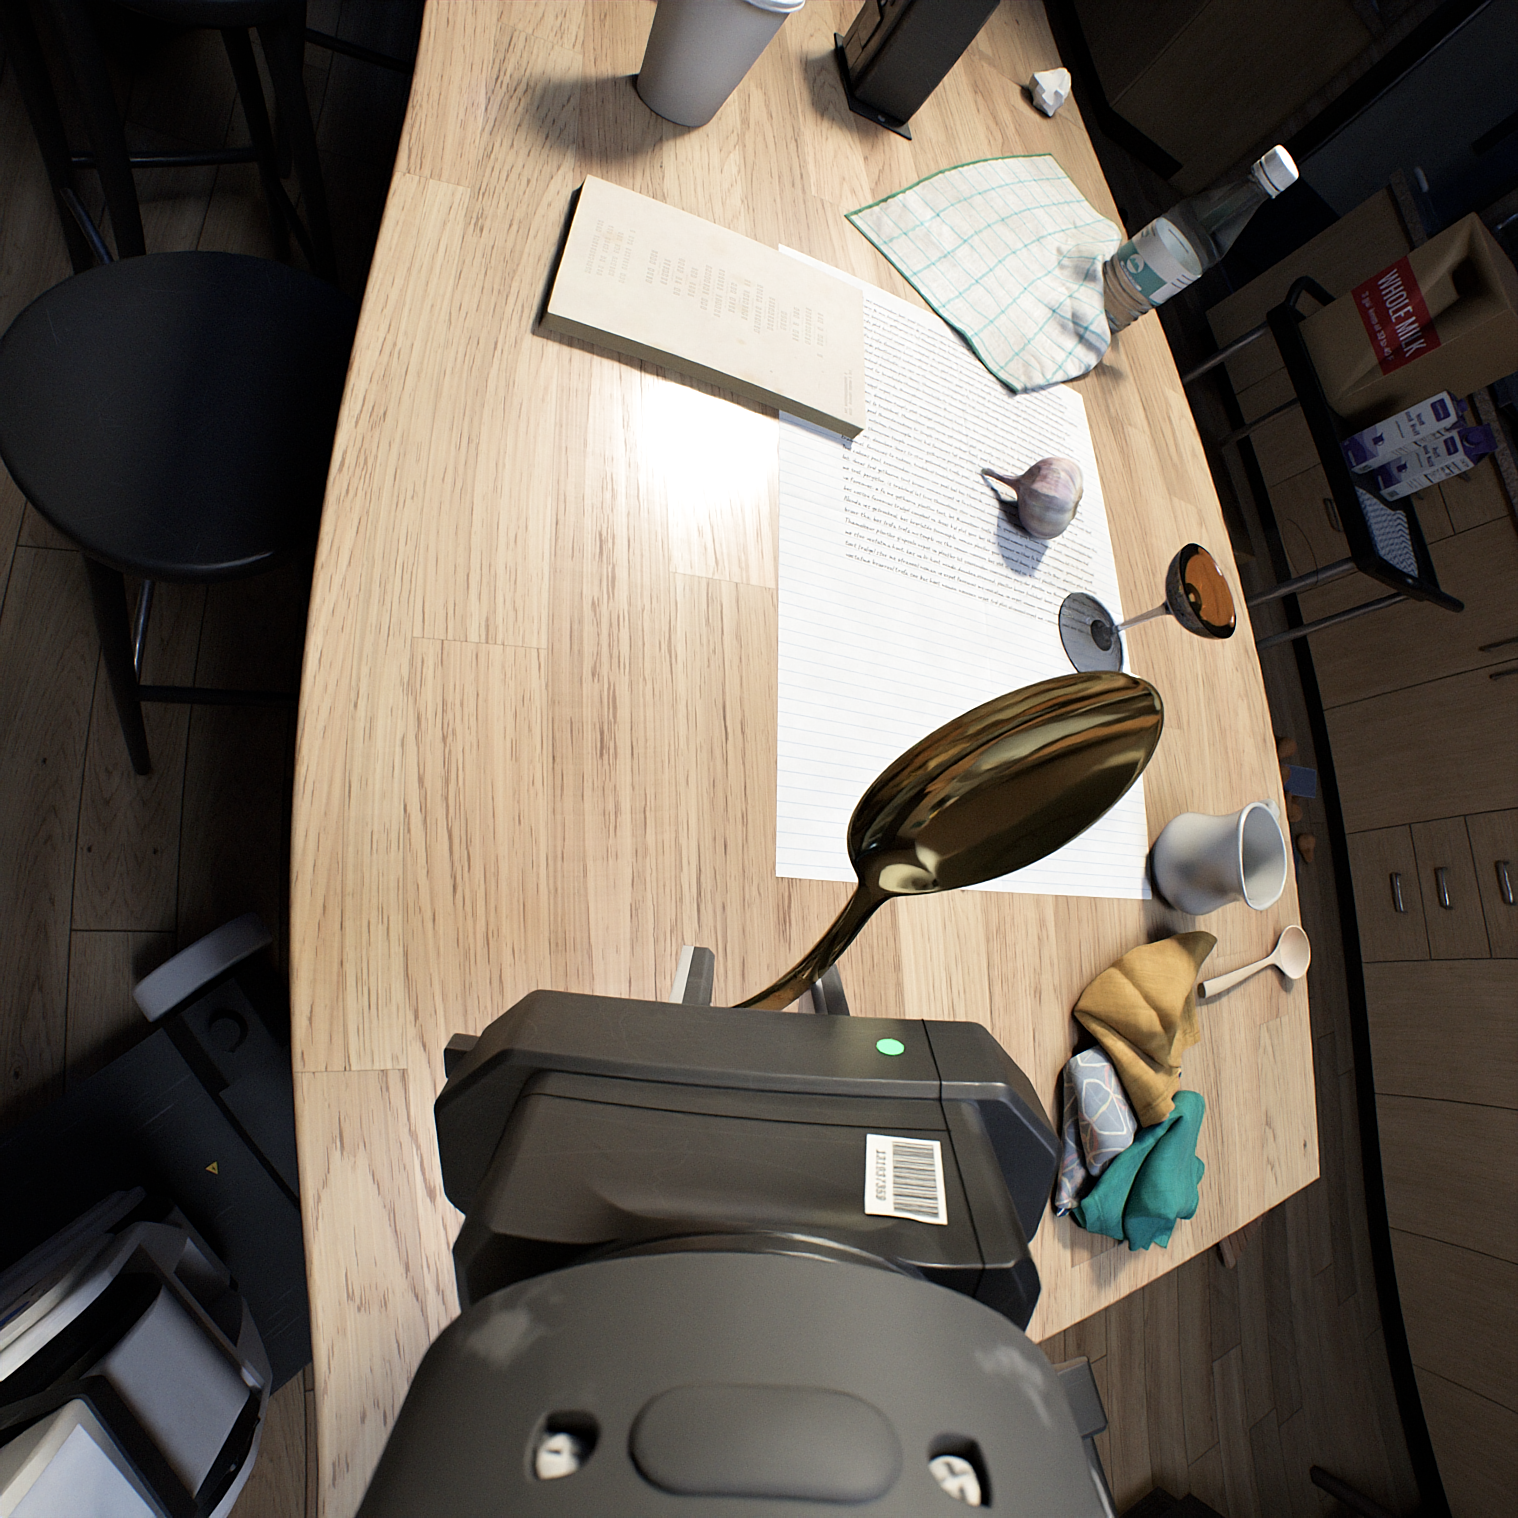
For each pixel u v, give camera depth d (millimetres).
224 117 1244
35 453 473
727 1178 112
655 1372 62
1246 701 632
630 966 339
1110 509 588
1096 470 592
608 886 342
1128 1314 1670
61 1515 343
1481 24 2631
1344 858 2521
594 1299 72
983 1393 64
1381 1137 2225
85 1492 348
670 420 408
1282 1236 2031
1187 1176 457
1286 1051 568
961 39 518
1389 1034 2245
